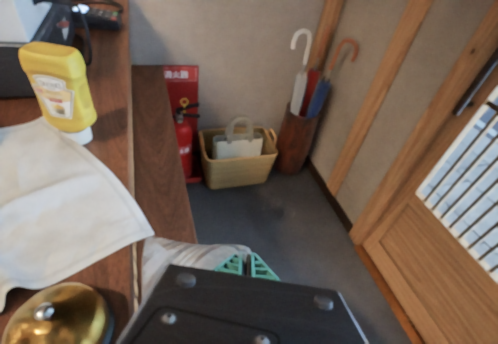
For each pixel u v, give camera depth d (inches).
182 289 3.60
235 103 64.18
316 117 61.57
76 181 15.42
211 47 54.02
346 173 60.33
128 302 11.75
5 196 14.48
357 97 54.85
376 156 51.76
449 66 37.43
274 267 53.60
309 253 56.92
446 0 36.90
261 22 53.62
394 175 47.93
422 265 46.46
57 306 9.53
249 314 3.35
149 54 51.47
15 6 17.24
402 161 46.05
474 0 33.82
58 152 17.23
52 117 16.59
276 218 62.12
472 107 36.26
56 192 14.63
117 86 23.71
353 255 58.06
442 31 37.81
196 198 62.89
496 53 31.23
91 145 18.16
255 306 3.53
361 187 56.52
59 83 15.07
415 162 44.41
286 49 58.93
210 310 3.29
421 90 41.69
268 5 51.90
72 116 16.44
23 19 18.15
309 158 74.46
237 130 68.24
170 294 3.45
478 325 38.88
